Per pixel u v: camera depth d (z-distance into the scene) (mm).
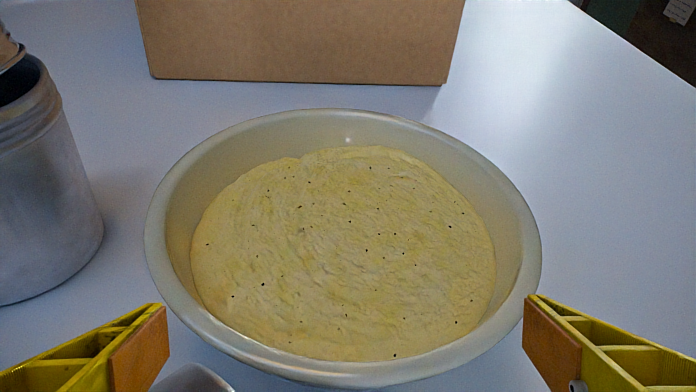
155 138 352
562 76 505
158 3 383
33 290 232
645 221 323
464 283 204
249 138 258
